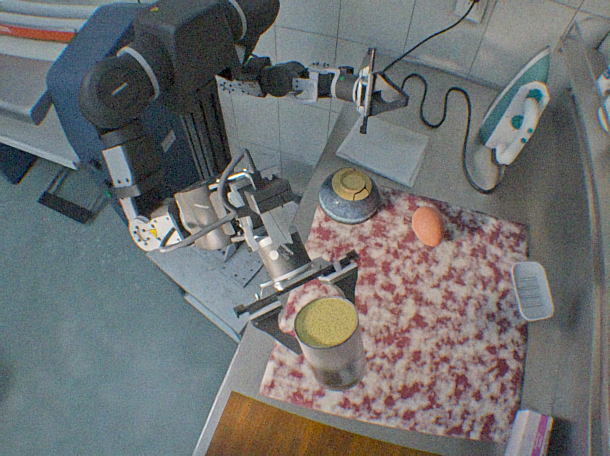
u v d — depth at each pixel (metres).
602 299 0.385
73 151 1.156
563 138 0.800
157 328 1.472
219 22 0.516
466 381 0.555
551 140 0.846
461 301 0.627
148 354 1.414
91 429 1.229
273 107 1.359
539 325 0.602
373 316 0.614
